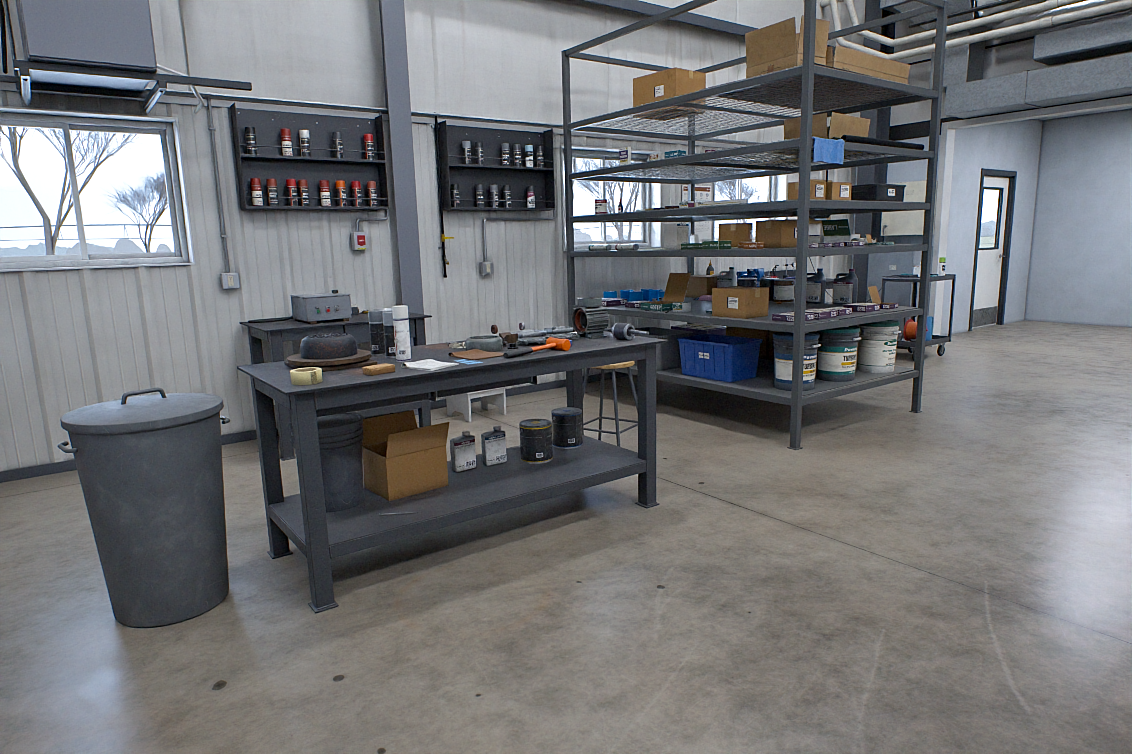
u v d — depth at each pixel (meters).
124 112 4.460
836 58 4.588
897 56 7.855
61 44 3.623
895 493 3.776
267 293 5.132
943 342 7.856
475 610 2.683
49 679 2.307
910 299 8.321
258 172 4.963
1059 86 6.840
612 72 6.825
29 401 4.394
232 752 1.950
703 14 7.430
